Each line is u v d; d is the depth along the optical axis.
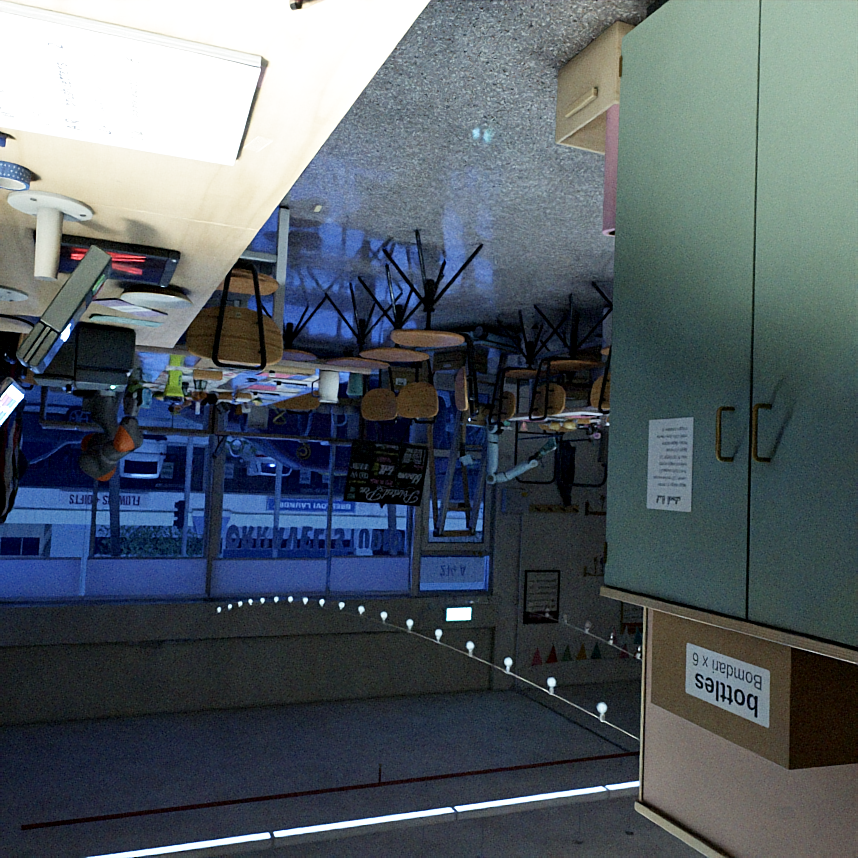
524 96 2.456
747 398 1.506
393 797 5.937
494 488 9.154
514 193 3.300
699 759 2.151
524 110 2.550
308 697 8.215
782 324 1.441
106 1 0.481
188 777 6.121
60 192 0.833
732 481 1.528
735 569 1.507
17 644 7.030
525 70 2.299
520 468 6.307
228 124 0.629
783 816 1.890
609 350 4.406
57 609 7.172
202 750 6.709
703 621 1.568
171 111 0.610
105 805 5.555
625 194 1.902
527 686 9.184
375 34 0.504
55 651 7.269
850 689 1.487
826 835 1.781
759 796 1.958
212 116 0.615
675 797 2.227
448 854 5.091
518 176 3.112
